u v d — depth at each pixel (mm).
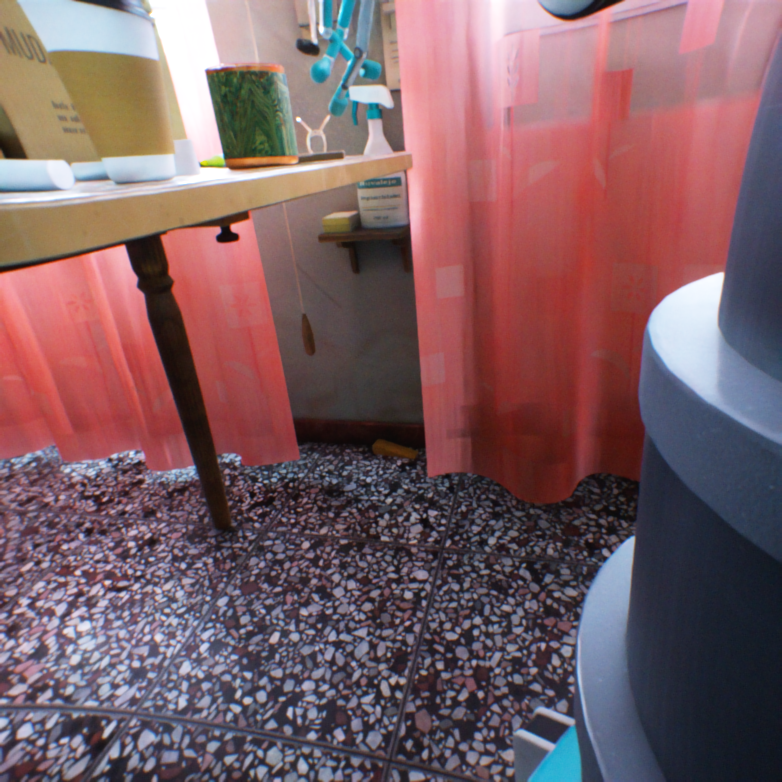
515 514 1158
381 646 886
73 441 1447
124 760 778
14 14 698
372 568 1048
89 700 863
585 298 1030
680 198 898
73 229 254
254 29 1133
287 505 1261
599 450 1203
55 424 1435
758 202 85
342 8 718
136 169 376
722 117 813
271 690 834
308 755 744
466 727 757
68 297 1337
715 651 88
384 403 1427
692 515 88
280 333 1417
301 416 1513
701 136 839
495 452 1211
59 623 1007
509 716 765
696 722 98
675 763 109
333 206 1241
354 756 737
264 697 825
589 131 880
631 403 1123
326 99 1152
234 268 1154
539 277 958
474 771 708
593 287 1054
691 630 94
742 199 92
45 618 1024
